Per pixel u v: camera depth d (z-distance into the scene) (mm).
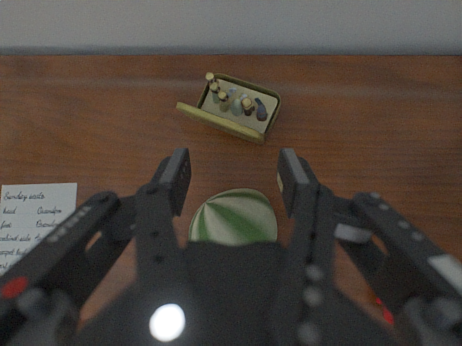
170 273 55
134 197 96
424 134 249
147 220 70
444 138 245
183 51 335
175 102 298
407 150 249
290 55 284
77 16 286
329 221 69
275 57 286
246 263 64
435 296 58
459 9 222
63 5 270
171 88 302
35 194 311
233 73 291
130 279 277
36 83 336
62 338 58
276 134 273
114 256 89
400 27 252
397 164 249
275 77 282
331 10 240
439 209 237
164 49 335
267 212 189
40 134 323
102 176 300
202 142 285
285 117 274
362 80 266
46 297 58
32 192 313
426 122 250
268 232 186
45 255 65
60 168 311
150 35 307
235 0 239
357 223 85
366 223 79
